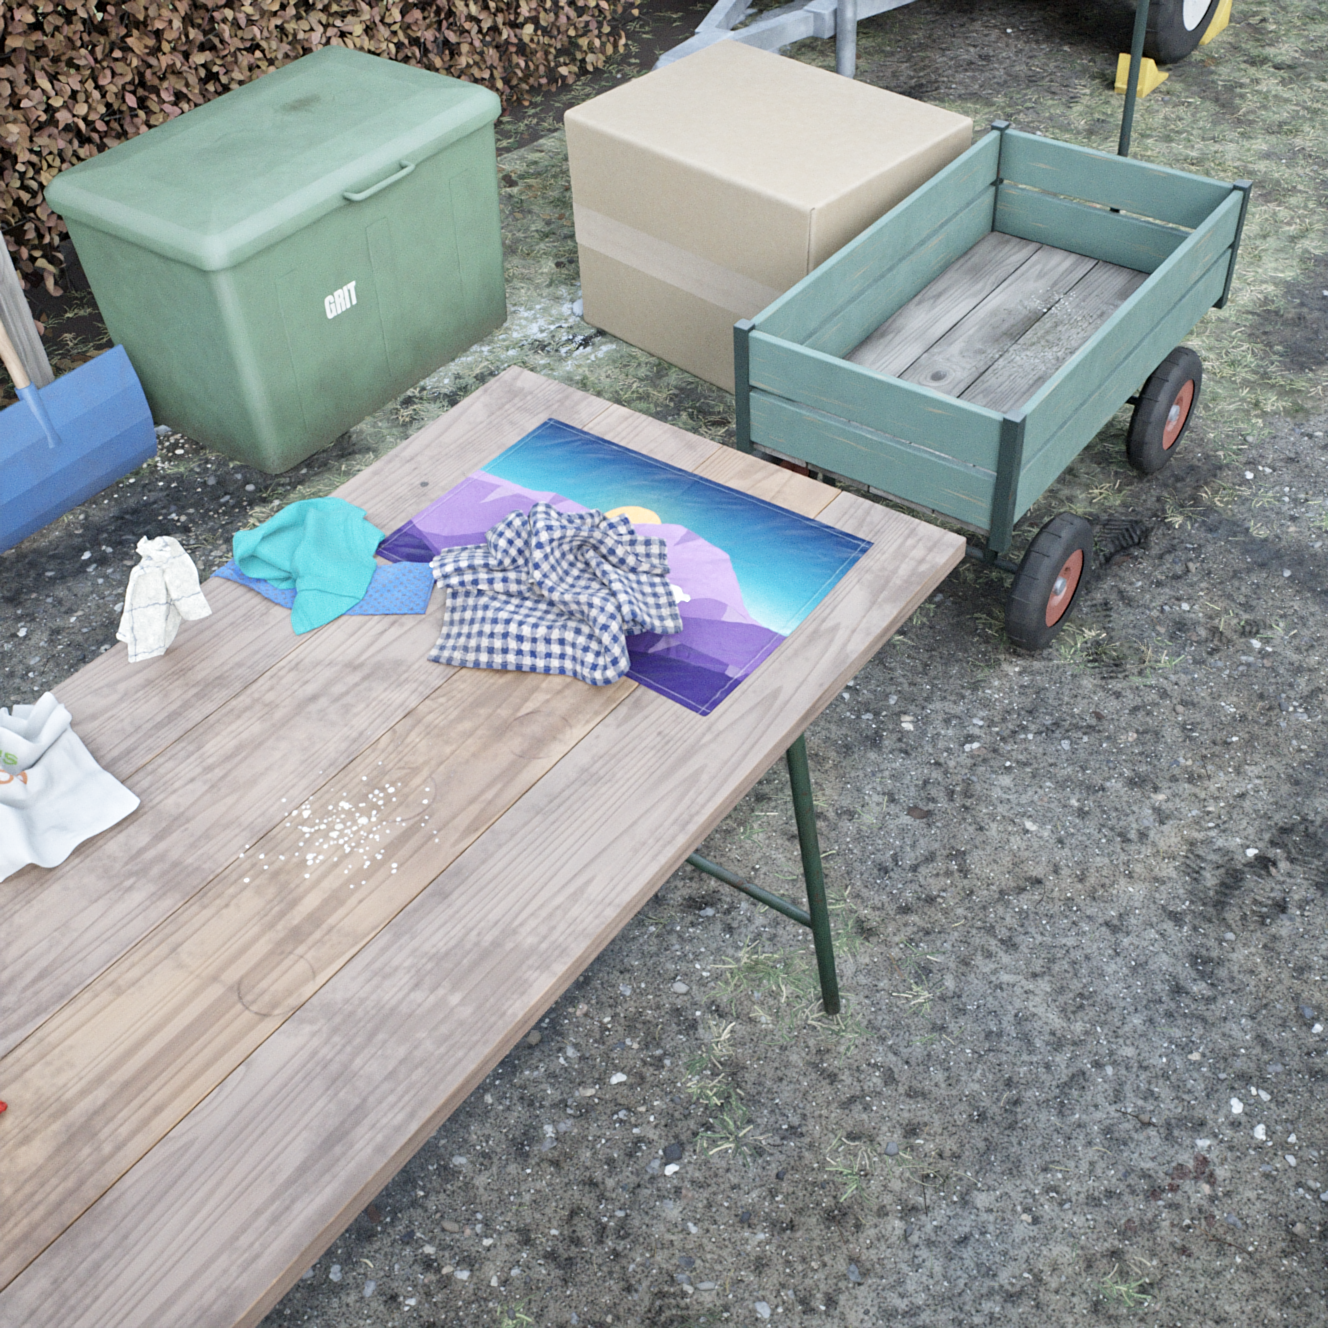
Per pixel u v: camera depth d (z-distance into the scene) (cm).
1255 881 241.4
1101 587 293.1
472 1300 198.1
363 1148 129.4
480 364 358.4
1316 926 234.8
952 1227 202.6
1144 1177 206.5
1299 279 371.0
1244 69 458.5
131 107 370.9
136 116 377.1
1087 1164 208.2
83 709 169.1
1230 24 481.7
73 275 396.4
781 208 303.7
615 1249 202.2
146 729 166.5
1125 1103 214.5
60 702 170.1
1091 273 314.4
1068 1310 194.1
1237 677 274.1
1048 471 260.2
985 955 233.4
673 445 200.5
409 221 329.3
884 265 294.4
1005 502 249.2
